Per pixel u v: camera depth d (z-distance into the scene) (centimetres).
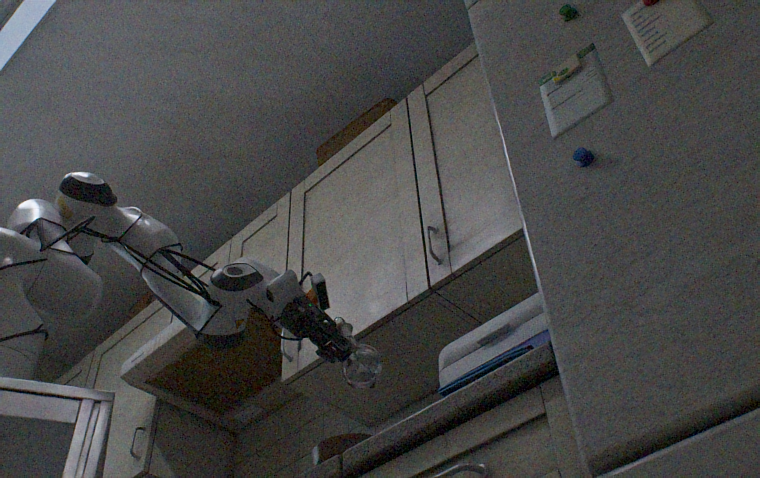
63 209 162.8
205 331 157.9
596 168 105.5
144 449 227.3
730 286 81.9
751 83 93.6
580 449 85.3
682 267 87.5
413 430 110.4
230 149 267.6
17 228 145.2
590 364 89.8
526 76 128.3
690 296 84.8
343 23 234.9
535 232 107.7
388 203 200.3
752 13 99.3
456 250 169.0
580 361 91.1
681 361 81.6
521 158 118.3
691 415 77.9
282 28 235.5
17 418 98.9
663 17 111.2
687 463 75.6
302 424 232.0
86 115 255.9
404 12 233.0
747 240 83.3
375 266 190.0
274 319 157.4
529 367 100.8
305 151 269.2
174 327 221.5
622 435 82.2
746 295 80.1
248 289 156.0
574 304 96.1
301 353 192.8
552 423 95.9
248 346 223.5
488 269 165.4
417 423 110.5
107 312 326.8
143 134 262.0
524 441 98.5
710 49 101.4
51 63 241.7
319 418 227.5
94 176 166.0
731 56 98.1
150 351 225.1
